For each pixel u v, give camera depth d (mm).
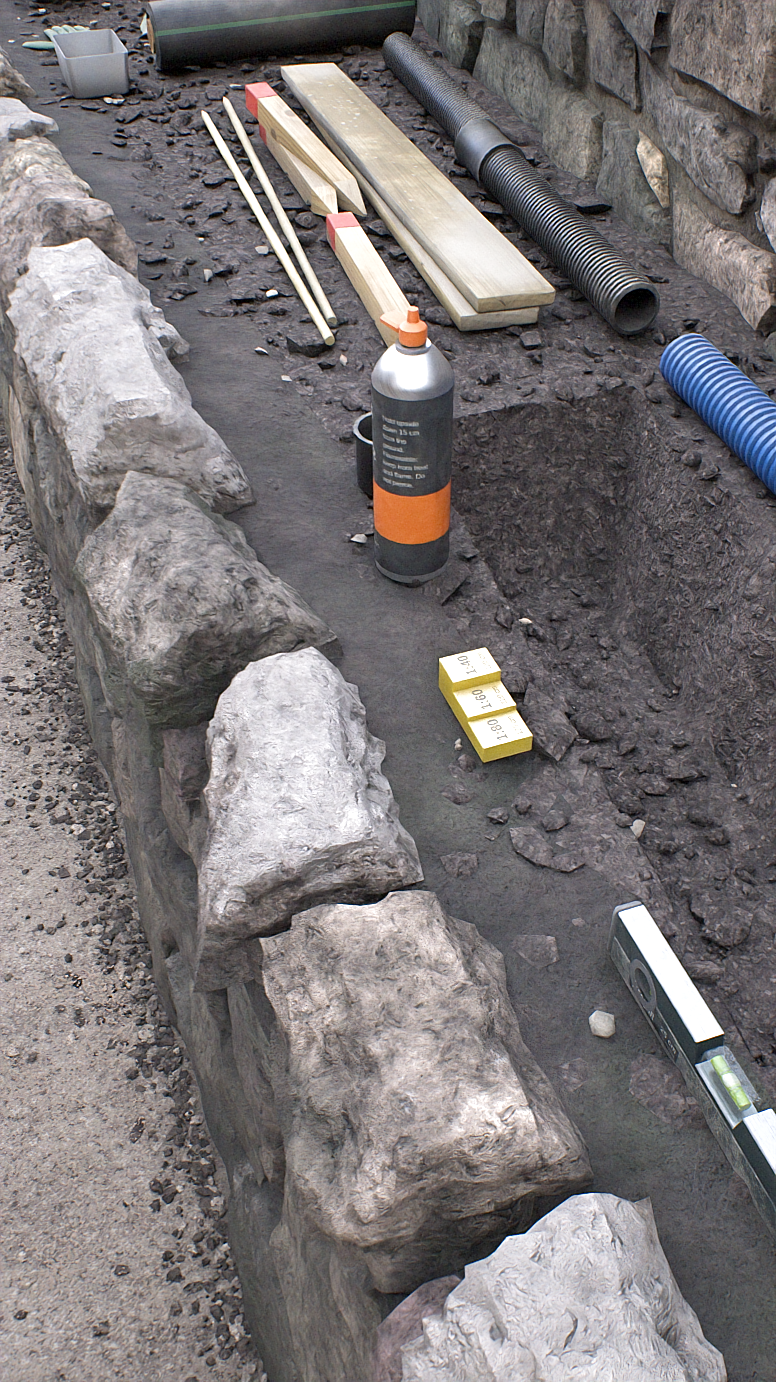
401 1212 630
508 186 1632
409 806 855
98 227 1422
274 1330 999
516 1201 653
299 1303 899
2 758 1855
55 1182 1354
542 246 1548
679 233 1574
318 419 1290
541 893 803
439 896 800
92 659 1588
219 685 951
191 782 947
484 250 1496
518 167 1639
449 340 1425
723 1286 613
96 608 992
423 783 874
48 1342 1228
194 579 903
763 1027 970
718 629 1173
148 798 1171
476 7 2182
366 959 694
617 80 1660
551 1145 624
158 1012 1519
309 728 828
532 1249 554
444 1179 622
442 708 943
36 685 1978
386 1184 614
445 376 944
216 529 987
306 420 1279
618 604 1349
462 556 1095
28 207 1471
